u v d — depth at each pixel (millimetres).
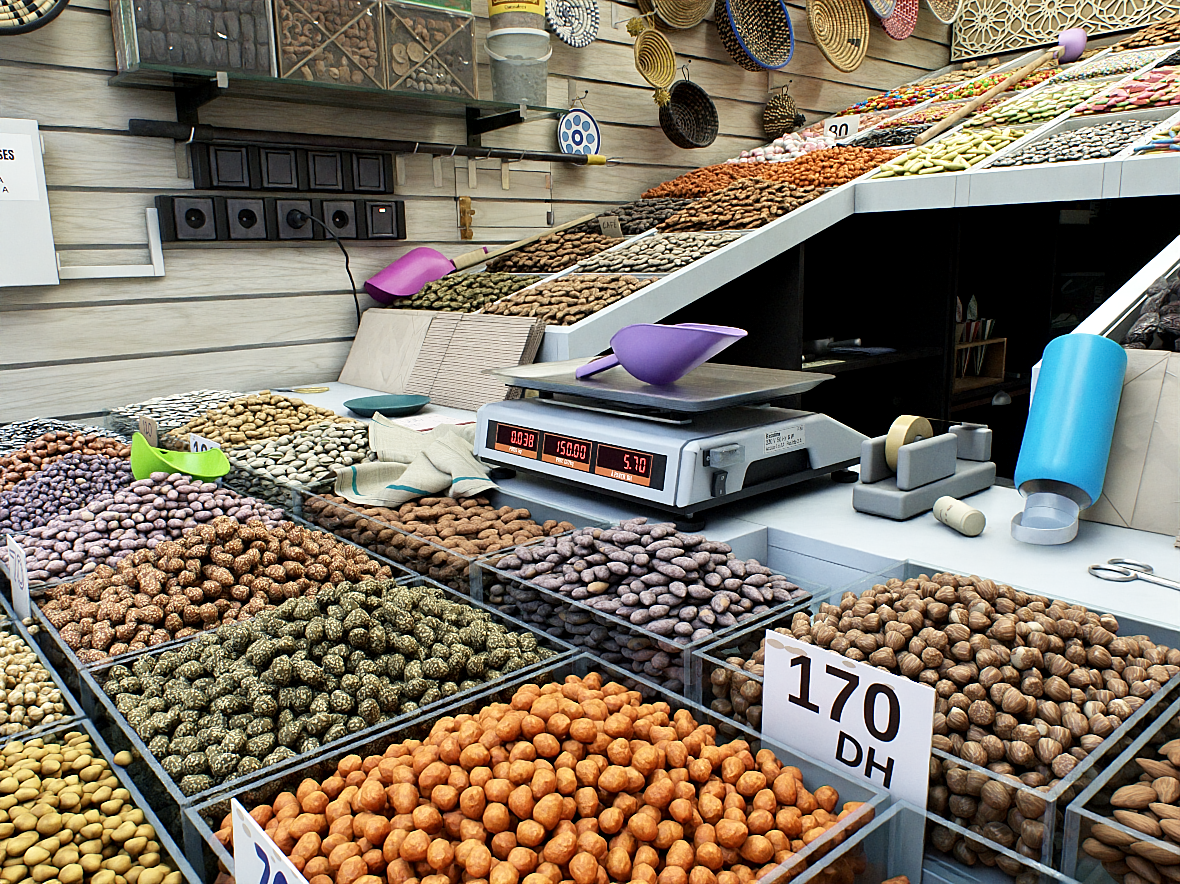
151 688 632
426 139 2155
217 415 1443
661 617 675
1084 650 602
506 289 1955
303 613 654
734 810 478
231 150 1832
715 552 752
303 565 849
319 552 859
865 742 512
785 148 2693
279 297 1984
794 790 504
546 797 450
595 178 2509
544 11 2118
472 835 448
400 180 2122
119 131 1738
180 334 1849
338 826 475
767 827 475
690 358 1009
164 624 756
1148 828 426
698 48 2703
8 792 513
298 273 1994
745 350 2155
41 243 1600
